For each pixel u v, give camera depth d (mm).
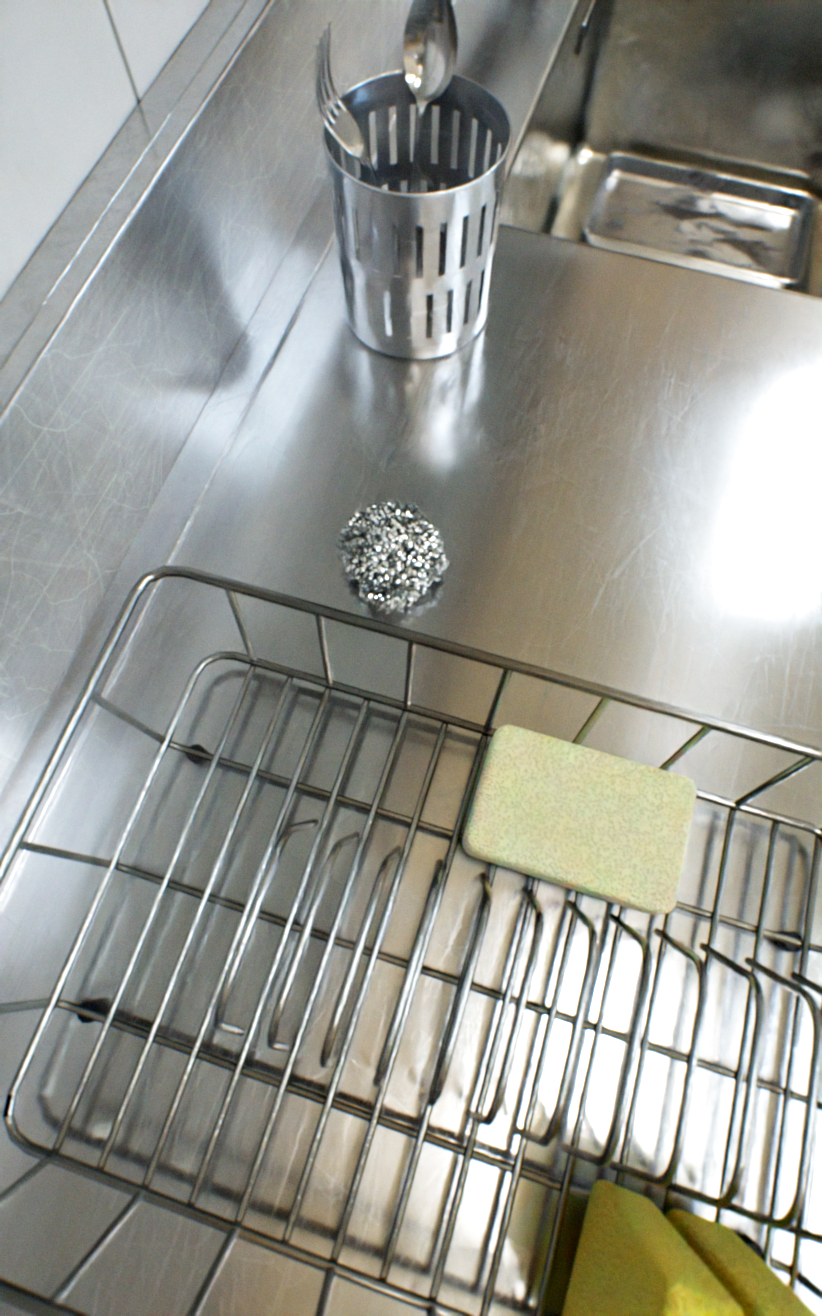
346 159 496
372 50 635
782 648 474
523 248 599
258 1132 384
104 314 399
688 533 504
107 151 414
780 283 979
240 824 439
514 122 653
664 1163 376
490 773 403
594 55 961
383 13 633
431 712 440
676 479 519
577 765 404
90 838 437
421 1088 390
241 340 562
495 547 502
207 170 451
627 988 405
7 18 329
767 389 546
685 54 936
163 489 516
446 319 570
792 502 512
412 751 453
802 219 1035
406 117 495
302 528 509
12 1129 368
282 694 450
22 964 414
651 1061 393
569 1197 372
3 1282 274
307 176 588
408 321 570
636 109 1014
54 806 444
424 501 515
